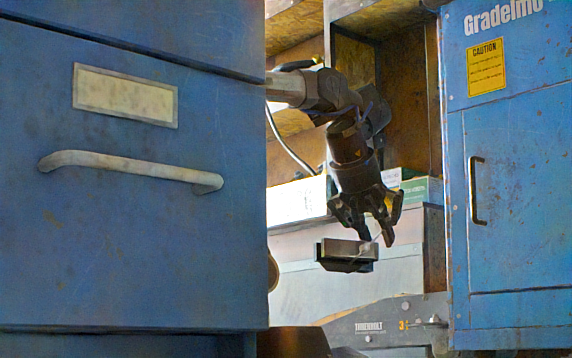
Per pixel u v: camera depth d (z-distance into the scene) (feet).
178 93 2.028
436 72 7.771
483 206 4.847
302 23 8.664
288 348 2.813
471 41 4.949
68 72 1.817
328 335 6.689
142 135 1.948
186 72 2.049
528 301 4.612
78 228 1.818
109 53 1.894
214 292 2.074
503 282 4.728
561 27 4.477
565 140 4.439
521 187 4.650
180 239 2.010
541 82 4.573
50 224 1.770
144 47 1.967
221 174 2.110
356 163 4.062
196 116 2.064
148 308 1.935
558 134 4.473
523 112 4.647
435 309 6.027
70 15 1.826
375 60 8.233
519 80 4.685
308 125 8.910
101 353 2.040
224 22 2.144
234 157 2.143
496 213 4.776
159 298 1.958
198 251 2.046
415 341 6.133
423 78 7.892
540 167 4.557
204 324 2.047
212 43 2.112
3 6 1.712
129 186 1.916
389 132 8.212
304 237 8.066
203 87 2.084
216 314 2.074
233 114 2.149
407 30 7.999
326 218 7.786
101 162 1.728
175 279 1.993
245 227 2.157
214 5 2.123
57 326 1.774
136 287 1.915
